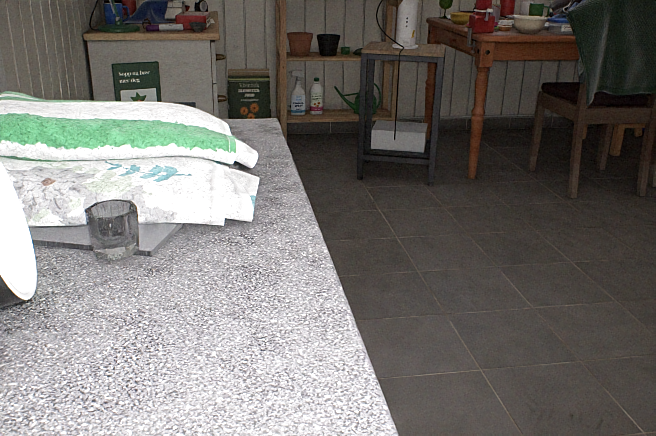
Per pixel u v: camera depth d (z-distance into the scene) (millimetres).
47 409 265
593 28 2720
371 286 2243
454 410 1645
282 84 3681
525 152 3797
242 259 396
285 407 269
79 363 294
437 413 1633
